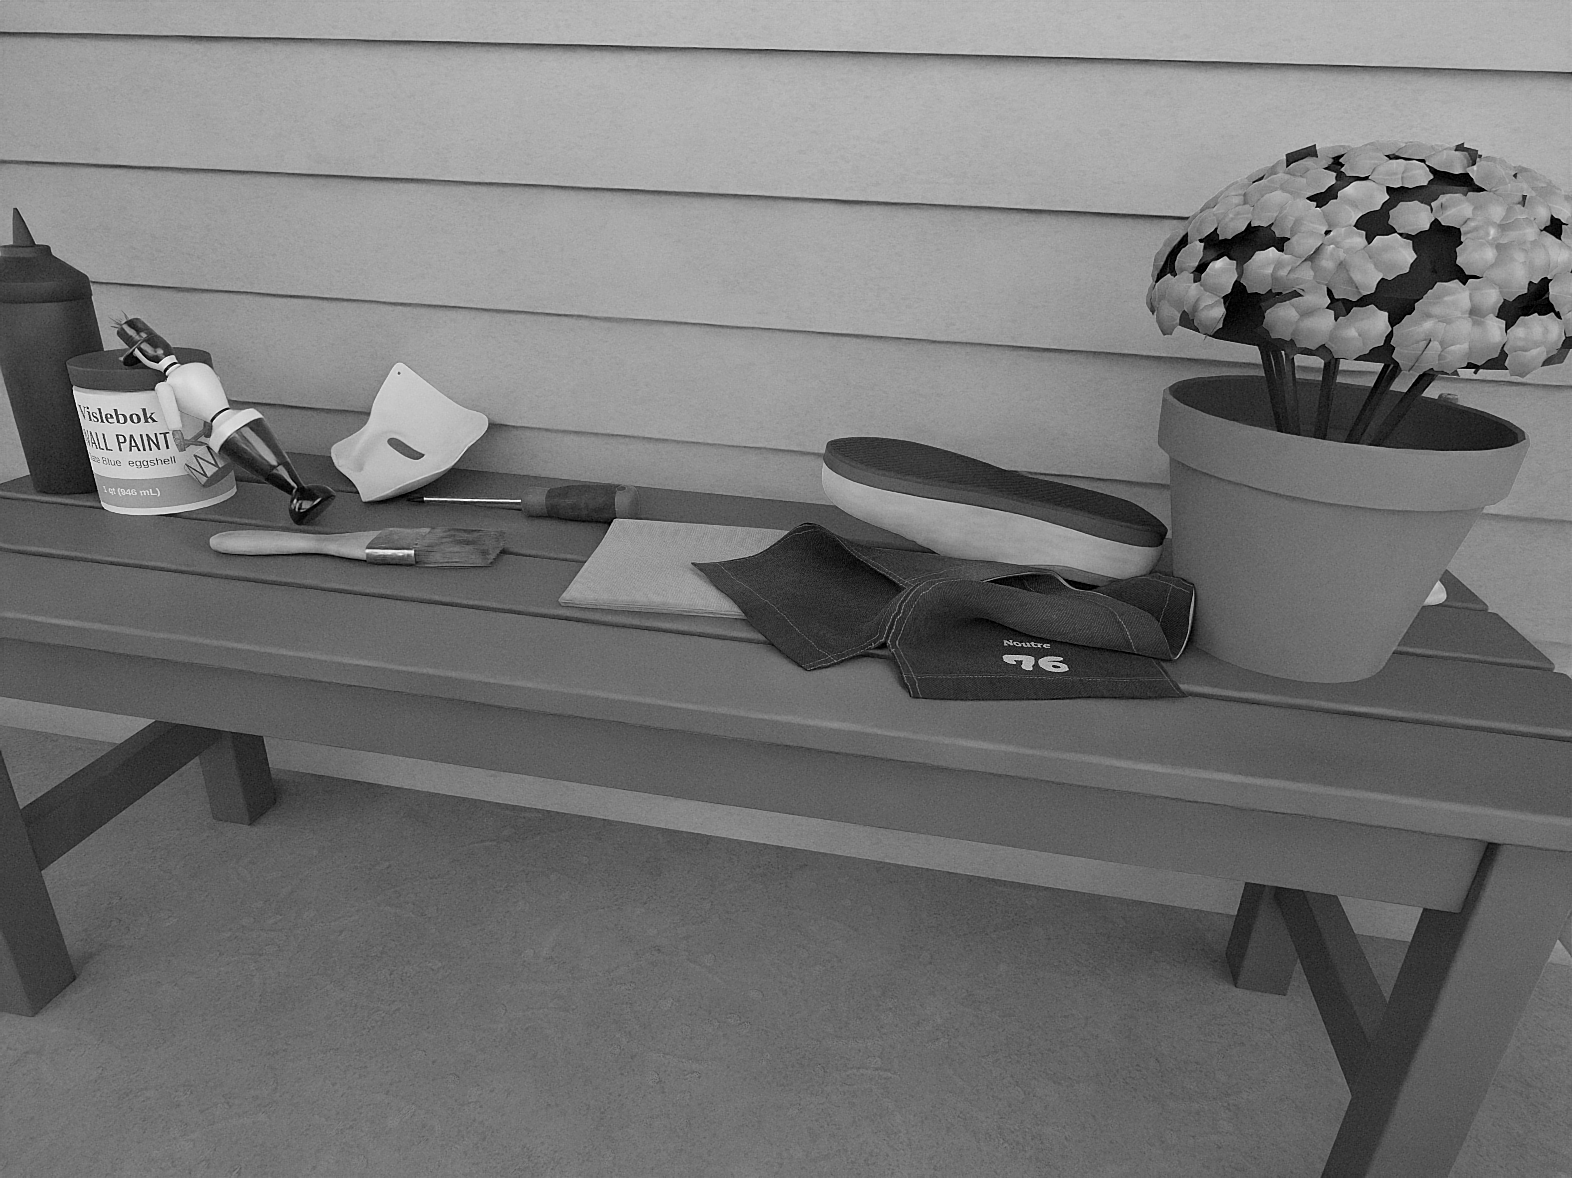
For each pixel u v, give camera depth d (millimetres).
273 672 638
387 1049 875
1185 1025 936
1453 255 514
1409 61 748
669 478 1001
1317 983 810
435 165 917
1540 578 880
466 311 976
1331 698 626
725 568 763
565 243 927
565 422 993
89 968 945
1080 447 909
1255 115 786
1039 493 759
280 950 976
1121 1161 803
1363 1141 680
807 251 890
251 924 1007
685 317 928
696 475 995
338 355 1015
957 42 799
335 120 921
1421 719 613
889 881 1108
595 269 930
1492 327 493
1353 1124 698
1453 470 551
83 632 655
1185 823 602
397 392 992
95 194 999
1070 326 869
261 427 808
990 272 867
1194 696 635
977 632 688
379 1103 825
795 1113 832
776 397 946
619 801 1168
